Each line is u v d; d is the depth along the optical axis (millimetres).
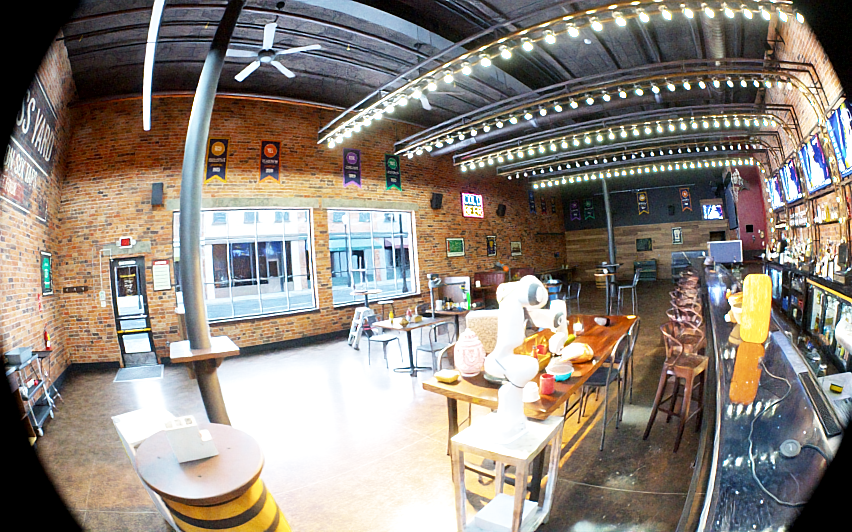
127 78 3017
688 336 2571
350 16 4109
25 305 1097
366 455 2613
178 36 2891
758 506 204
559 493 1801
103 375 3099
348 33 4607
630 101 5266
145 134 4262
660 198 12971
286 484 2006
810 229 2627
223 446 1071
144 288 4550
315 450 2640
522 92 6692
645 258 13790
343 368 5295
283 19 3726
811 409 318
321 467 2350
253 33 3767
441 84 7051
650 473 1657
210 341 2375
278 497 1802
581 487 1800
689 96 4287
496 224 12382
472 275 11284
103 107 3130
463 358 2117
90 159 3156
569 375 1845
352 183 8171
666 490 1369
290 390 4200
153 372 4036
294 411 3506
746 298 1242
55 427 889
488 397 1761
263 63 4879
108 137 3468
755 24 1766
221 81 4961
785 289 3714
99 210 3548
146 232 4526
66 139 2245
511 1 3900
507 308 1425
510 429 1357
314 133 7384
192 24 2778
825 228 1880
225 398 3628
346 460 2507
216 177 5670
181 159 5043
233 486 799
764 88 2866
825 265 1614
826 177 1400
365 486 2117
